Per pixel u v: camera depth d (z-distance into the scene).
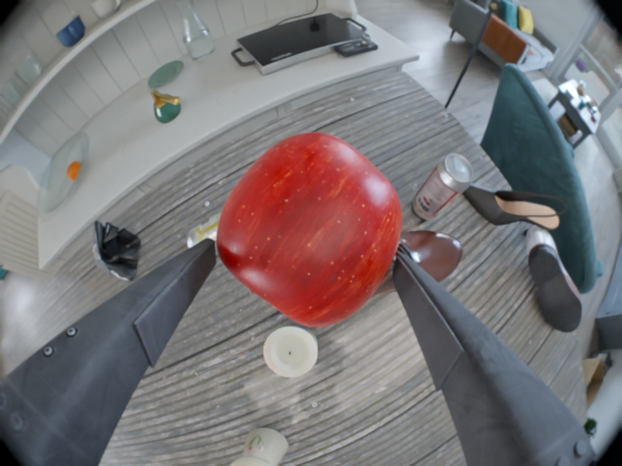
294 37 0.614
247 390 0.365
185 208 0.467
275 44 0.605
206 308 0.409
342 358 0.377
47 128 0.502
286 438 0.334
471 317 0.061
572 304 0.286
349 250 0.079
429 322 0.068
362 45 0.603
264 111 0.598
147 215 0.467
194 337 0.394
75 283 0.427
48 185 0.569
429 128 0.504
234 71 0.629
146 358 0.052
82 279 0.430
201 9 0.555
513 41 1.196
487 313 0.381
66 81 0.437
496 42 1.384
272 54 0.587
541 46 1.430
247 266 0.081
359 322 0.394
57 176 0.575
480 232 0.428
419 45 1.804
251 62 0.593
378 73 0.698
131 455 0.299
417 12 2.097
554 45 1.310
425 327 0.070
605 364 0.617
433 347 0.063
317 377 0.369
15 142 0.373
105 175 0.547
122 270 0.403
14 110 0.262
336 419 0.344
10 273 1.285
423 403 0.341
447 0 2.213
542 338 0.347
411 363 0.367
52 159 0.609
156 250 0.444
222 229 0.090
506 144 0.665
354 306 0.090
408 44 1.802
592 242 0.334
